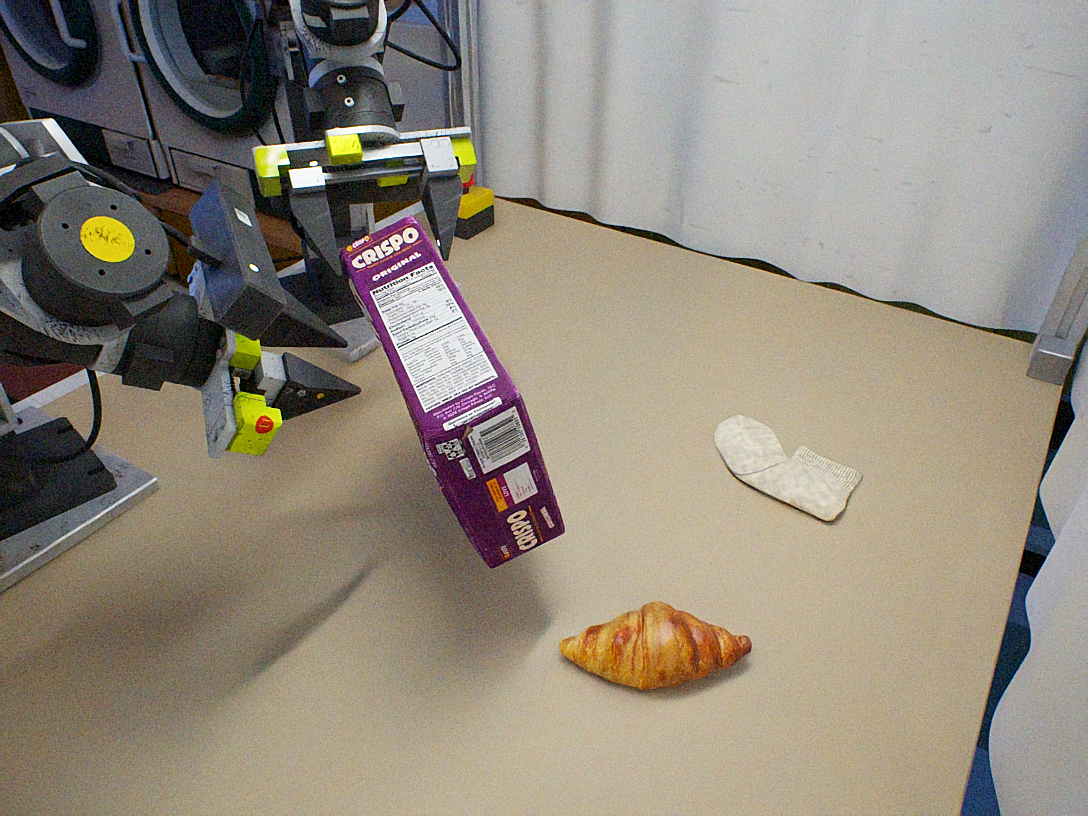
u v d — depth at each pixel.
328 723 0.557
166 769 0.529
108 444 0.792
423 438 0.480
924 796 0.521
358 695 0.574
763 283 1.074
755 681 0.588
